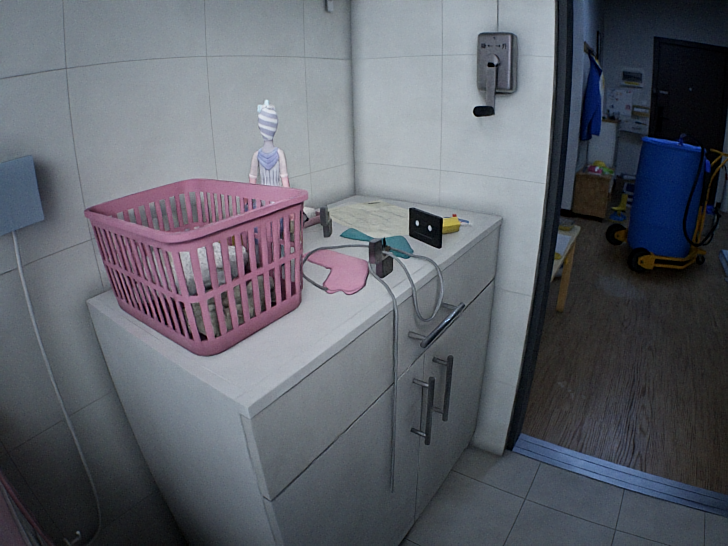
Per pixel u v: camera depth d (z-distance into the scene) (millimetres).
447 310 879
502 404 1279
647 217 2688
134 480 819
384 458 779
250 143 925
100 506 744
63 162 585
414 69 1055
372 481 757
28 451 597
